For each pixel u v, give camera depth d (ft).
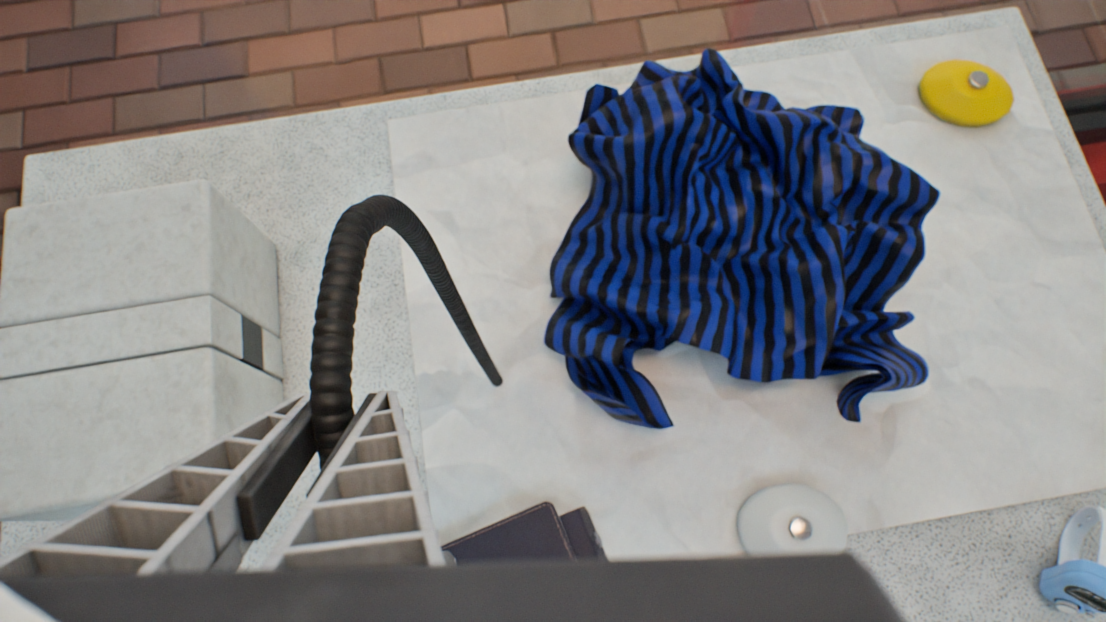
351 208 0.414
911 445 1.234
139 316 1.029
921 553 1.184
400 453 0.327
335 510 0.270
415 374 1.281
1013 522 1.197
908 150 1.406
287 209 1.384
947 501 1.206
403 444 0.321
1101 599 1.059
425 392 1.271
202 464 0.319
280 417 0.357
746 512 1.171
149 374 1.003
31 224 1.074
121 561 0.241
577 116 1.437
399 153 1.416
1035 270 1.329
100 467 0.965
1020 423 1.244
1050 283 1.321
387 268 1.345
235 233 1.169
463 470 1.229
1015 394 1.259
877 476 1.219
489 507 1.210
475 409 1.261
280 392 1.252
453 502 1.213
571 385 1.272
